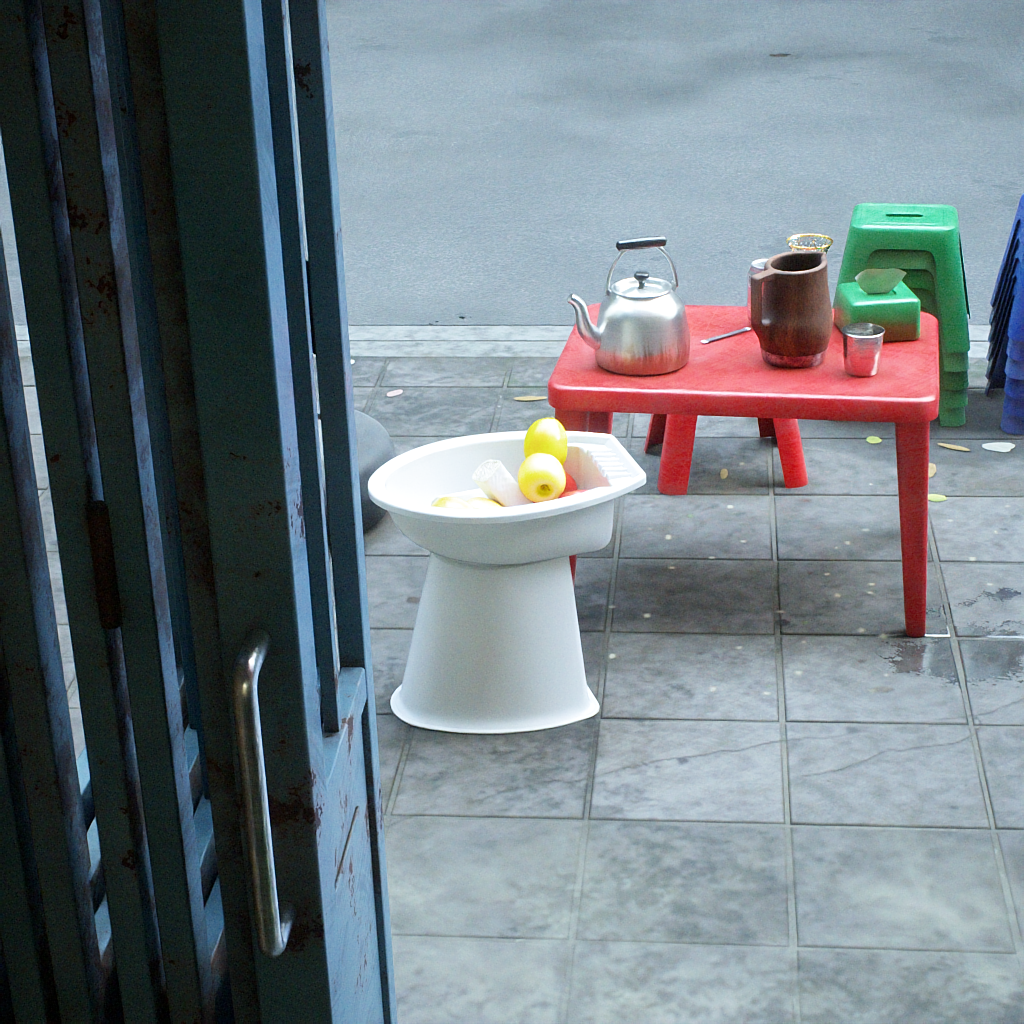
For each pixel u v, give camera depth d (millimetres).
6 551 1159
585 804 3101
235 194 1022
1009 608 3635
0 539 1156
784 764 3187
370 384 4764
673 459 4112
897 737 3243
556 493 3263
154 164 1056
